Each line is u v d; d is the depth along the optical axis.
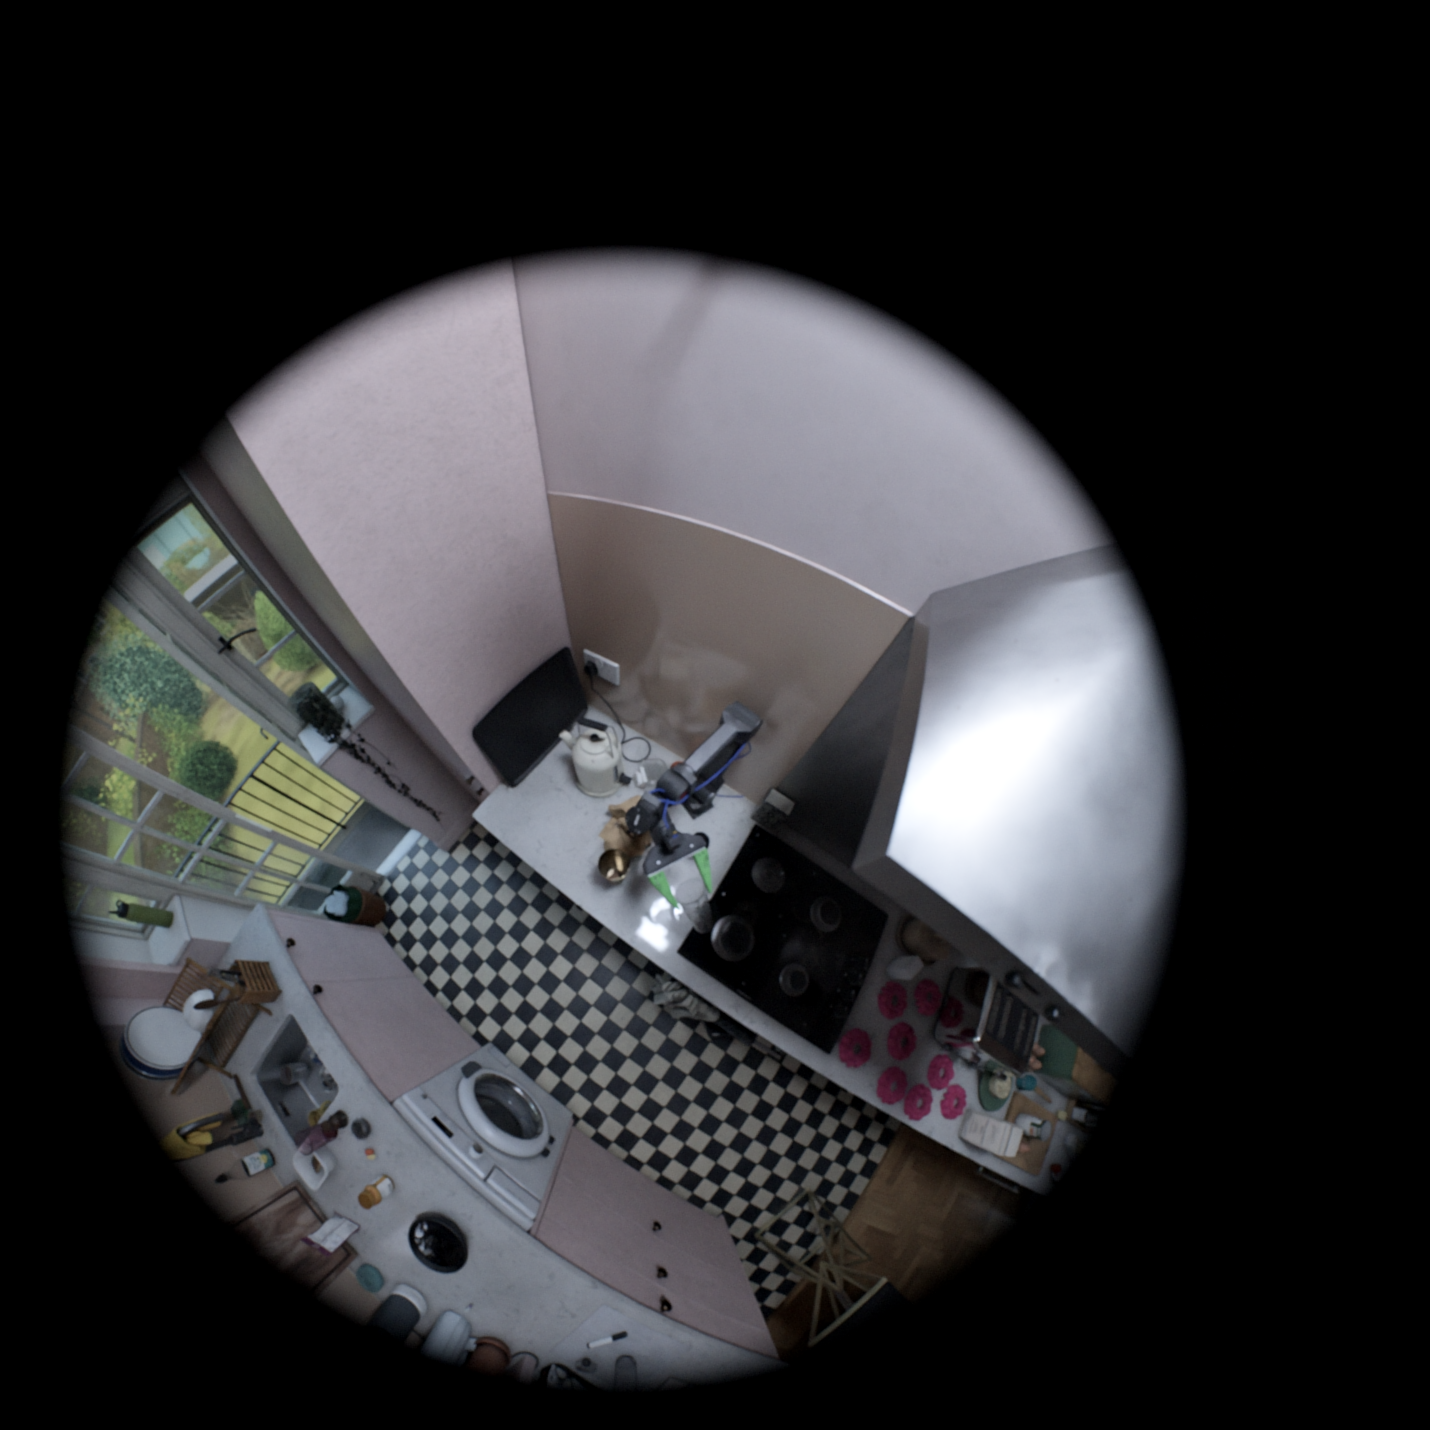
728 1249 0.887
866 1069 0.743
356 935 1.478
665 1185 1.232
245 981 0.721
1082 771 0.131
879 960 0.872
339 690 1.113
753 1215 1.127
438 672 0.682
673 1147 1.320
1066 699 0.135
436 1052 1.183
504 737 0.995
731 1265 0.790
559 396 0.386
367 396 0.234
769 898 0.962
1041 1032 0.683
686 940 0.922
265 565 0.527
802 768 0.827
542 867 1.025
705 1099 1.419
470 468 0.433
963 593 0.290
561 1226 0.702
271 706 0.893
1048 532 0.179
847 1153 1.223
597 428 0.418
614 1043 1.553
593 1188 0.962
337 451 0.262
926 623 0.320
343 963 1.197
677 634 0.743
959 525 0.253
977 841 0.168
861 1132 1.264
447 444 0.372
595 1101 1.430
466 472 0.434
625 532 0.586
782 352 0.209
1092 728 0.125
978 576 0.280
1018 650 0.188
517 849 1.050
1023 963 0.155
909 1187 1.071
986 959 0.183
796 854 1.016
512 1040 1.556
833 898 0.953
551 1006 1.632
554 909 1.845
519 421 0.425
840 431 0.257
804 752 0.776
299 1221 0.457
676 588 0.638
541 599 0.805
